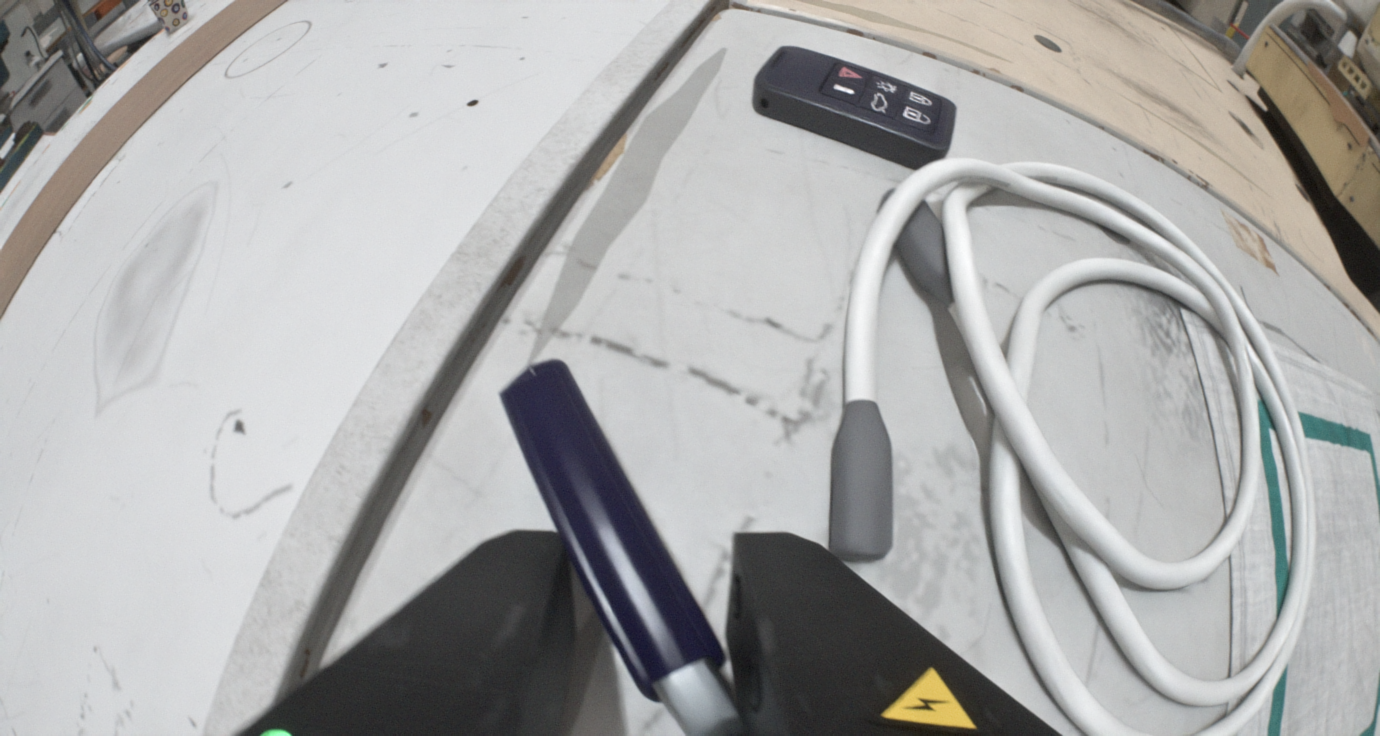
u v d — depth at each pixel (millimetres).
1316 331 137
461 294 158
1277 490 102
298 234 185
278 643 105
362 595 108
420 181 195
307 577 115
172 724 91
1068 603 100
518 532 93
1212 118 236
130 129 273
